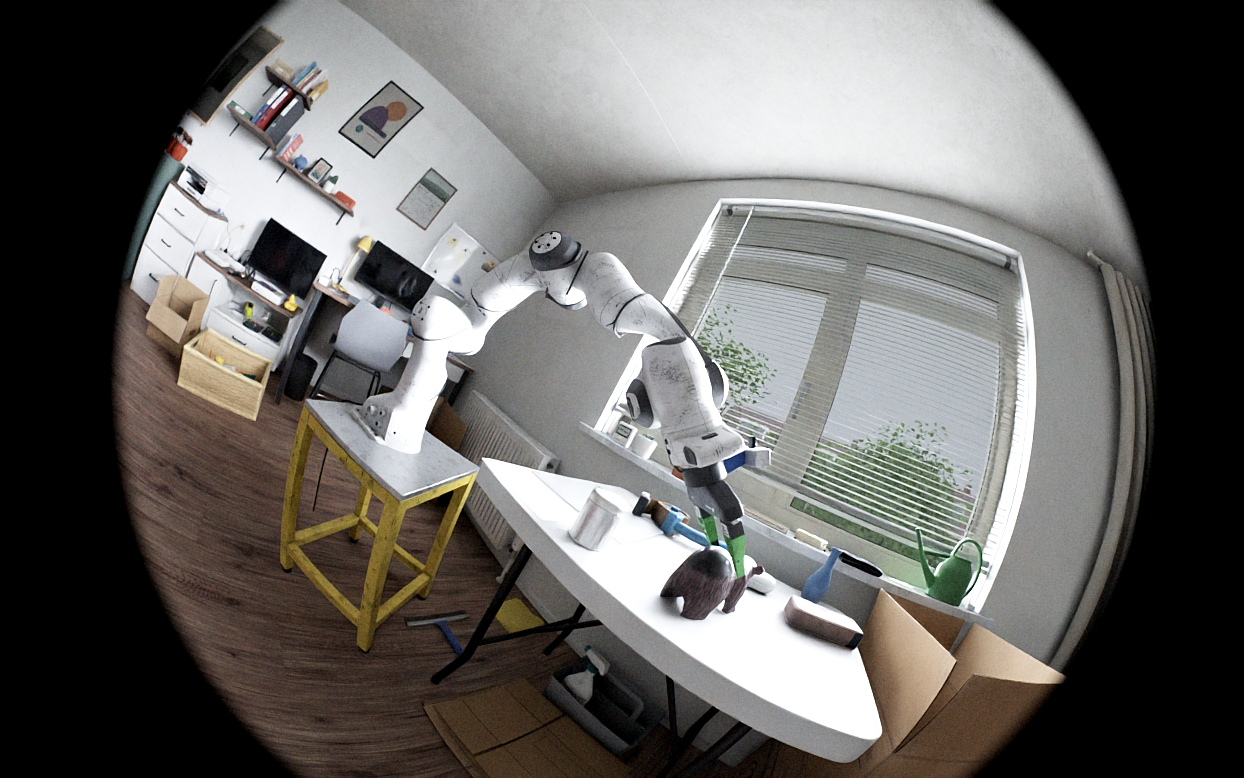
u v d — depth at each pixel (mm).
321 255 1181
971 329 673
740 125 1118
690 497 466
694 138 1329
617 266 599
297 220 1014
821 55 570
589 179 2062
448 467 701
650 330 601
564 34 861
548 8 695
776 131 1049
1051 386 364
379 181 1374
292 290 1086
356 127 1031
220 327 609
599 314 582
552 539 399
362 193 1318
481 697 467
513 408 1624
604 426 1327
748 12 526
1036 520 294
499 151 1944
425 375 625
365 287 1591
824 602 619
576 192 2295
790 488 950
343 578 557
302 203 995
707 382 410
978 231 648
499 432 1387
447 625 694
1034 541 272
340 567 585
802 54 610
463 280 2161
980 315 658
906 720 115
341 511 812
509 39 911
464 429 1470
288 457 768
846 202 1054
